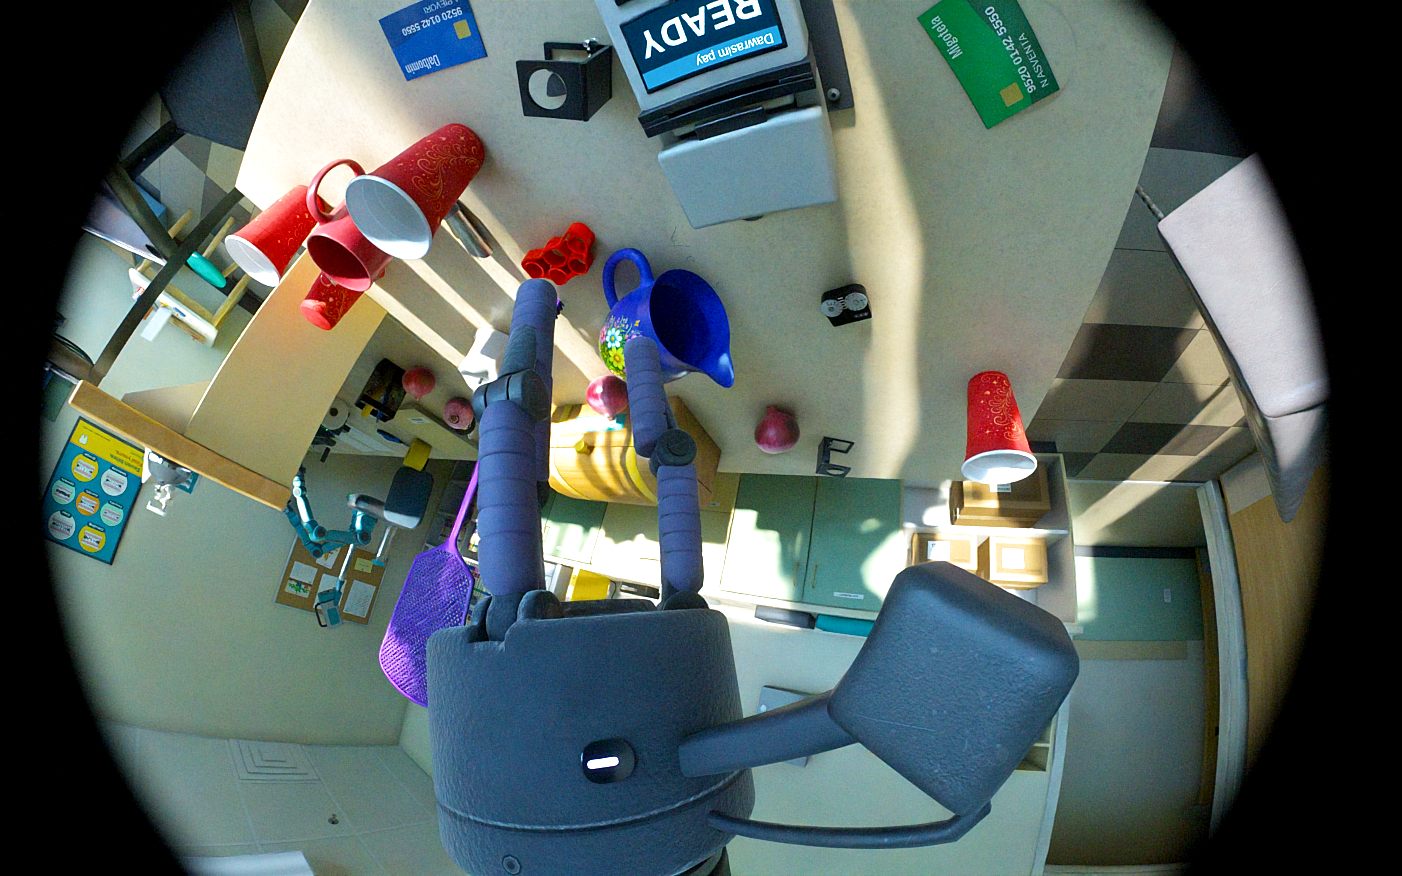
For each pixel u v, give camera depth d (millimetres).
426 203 225
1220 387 833
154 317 1133
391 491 2308
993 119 169
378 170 202
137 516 1236
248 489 354
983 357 360
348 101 219
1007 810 1194
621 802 57
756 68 135
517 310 112
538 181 298
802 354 442
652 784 60
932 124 189
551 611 77
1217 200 289
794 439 537
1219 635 1045
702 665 79
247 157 257
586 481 652
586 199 311
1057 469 1454
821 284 345
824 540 1749
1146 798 1434
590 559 2226
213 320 1340
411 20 164
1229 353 299
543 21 174
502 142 264
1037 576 1369
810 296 361
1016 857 1062
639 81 151
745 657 2082
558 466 655
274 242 280
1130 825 1404
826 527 1771
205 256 1106
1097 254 214
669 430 135
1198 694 1540
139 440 233
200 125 568
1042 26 110
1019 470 356
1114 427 1271
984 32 127
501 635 72
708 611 91
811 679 1890
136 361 1199
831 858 1411
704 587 1904
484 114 240
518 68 174
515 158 278
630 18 126
